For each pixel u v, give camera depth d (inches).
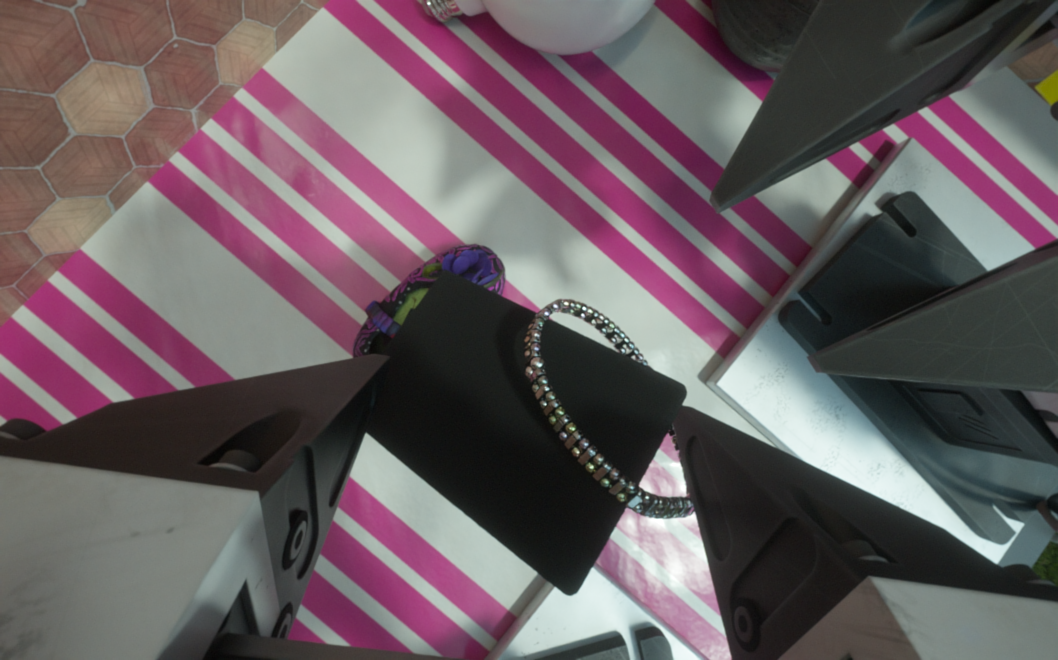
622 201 12.32
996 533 11.64
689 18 12.78
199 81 10.60
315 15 11.92
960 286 3.84
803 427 11.79
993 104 13.41
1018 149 13.39
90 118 9.24
